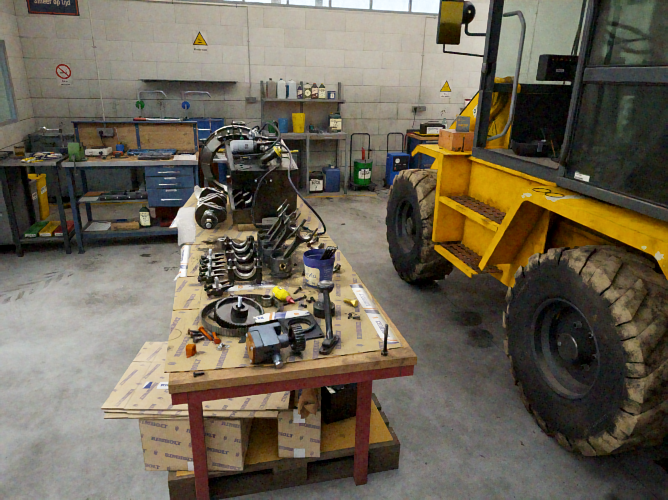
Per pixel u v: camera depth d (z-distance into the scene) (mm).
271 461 2068
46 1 6204
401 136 7944
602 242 2446
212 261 2115
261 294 1830
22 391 2703
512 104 2999
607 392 2036
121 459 2248
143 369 2182
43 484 2102
